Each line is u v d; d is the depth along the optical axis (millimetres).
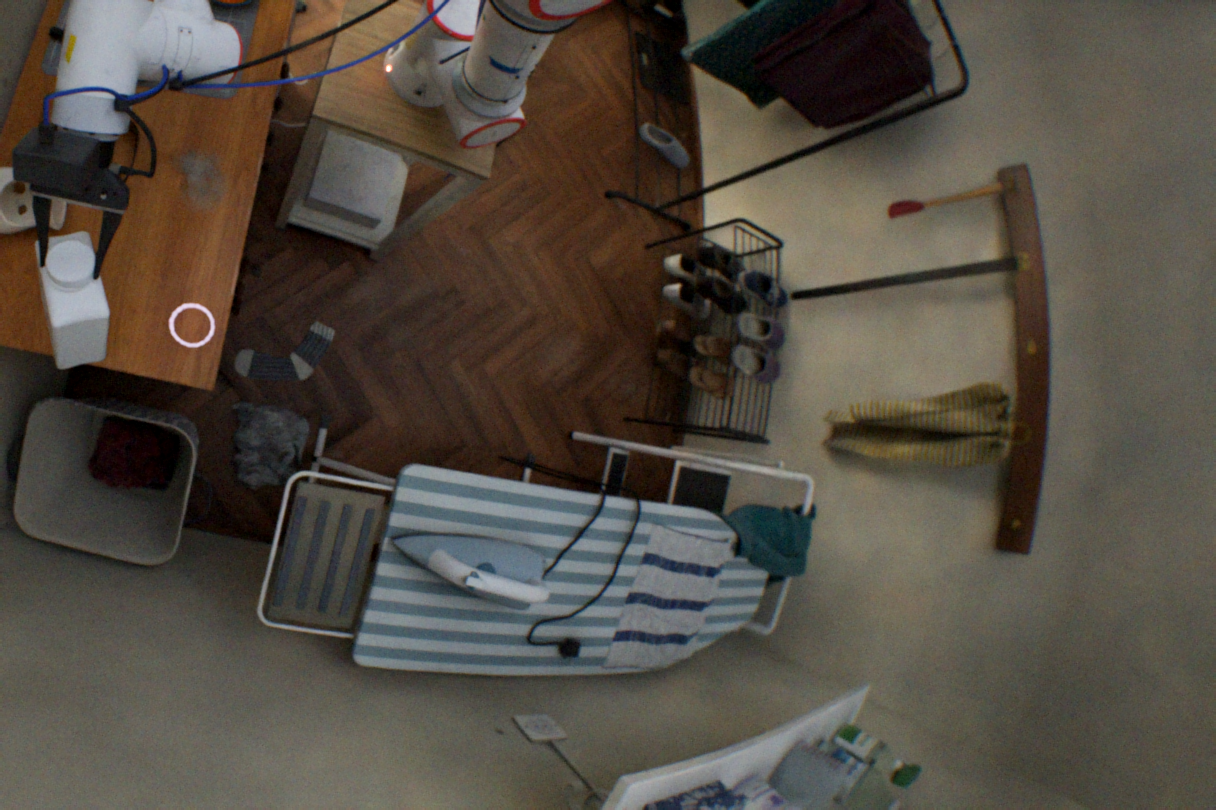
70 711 676
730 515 970
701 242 1755
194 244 878
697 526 893
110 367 875
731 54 1141
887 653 501
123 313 876
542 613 888
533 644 875
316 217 1633
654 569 890
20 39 880
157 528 1476
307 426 1755
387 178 1534
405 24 945
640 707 813
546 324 1779
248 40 883
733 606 890
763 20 913
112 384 1773
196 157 881
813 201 1128
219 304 876
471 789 602
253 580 1375
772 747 365
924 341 620
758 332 1273
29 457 1263
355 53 944
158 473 1599
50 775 533
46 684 727
